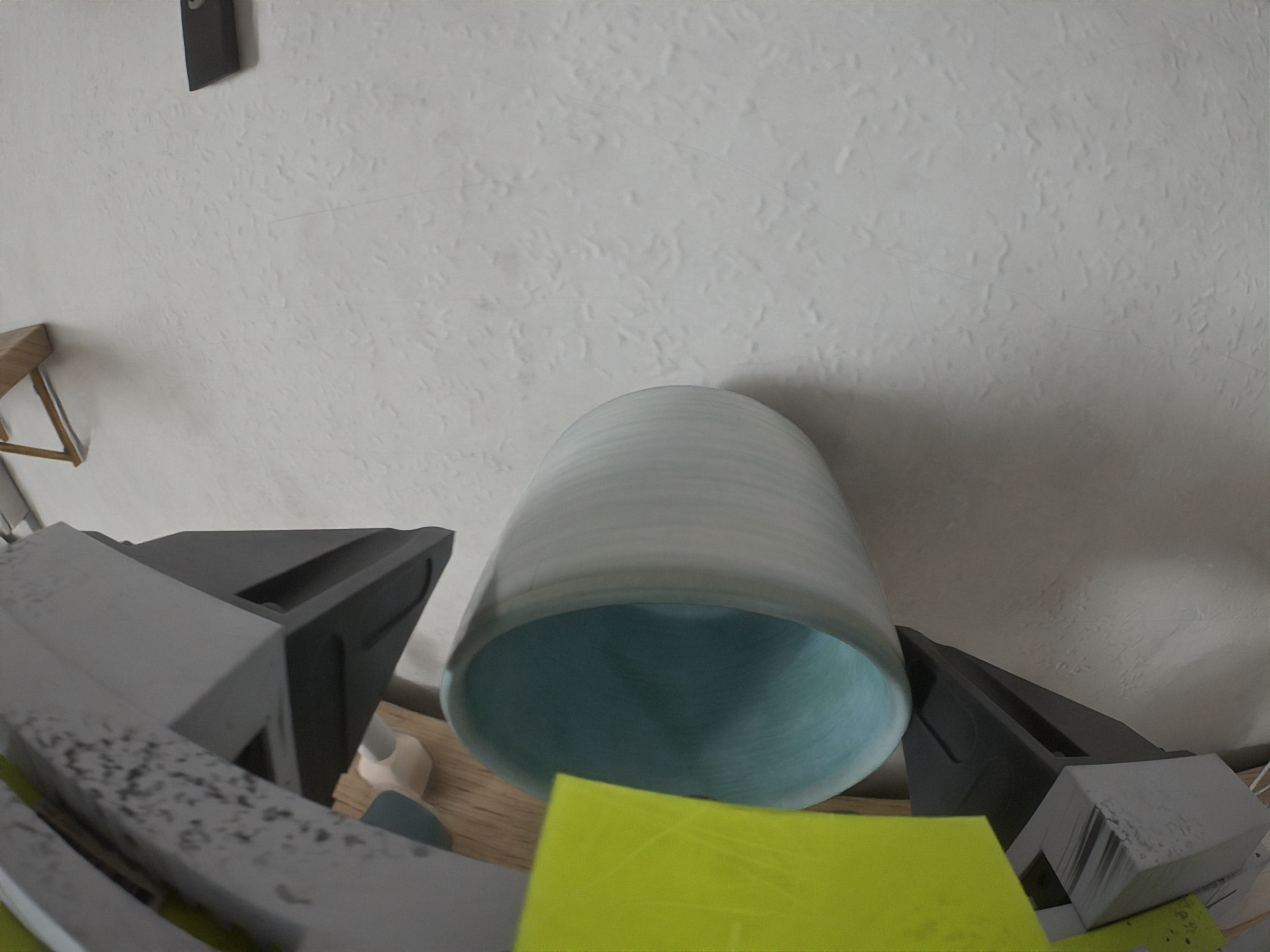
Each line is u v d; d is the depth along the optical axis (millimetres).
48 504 376
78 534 53
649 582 79
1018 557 161
